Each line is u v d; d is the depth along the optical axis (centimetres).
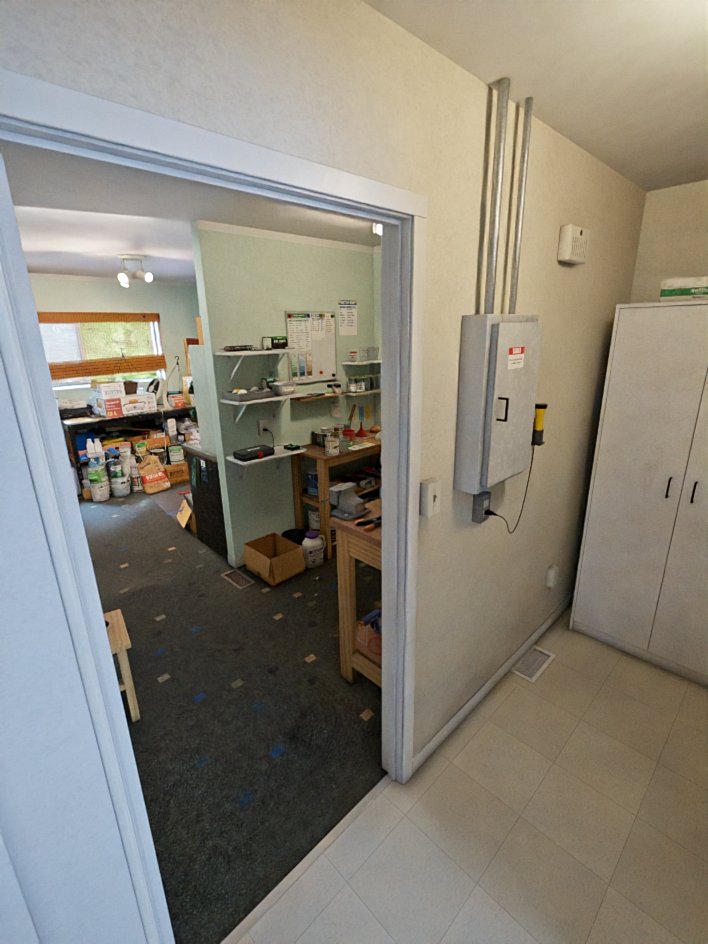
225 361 307.7
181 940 134.8
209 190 220.4
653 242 242.9
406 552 148.7
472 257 142.0
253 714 214.0
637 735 198.4
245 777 183.8
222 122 80.7
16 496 37.1
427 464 147.7
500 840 159.1
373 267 385.6
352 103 99.2
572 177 178.1
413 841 159.4
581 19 103.1
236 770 186.8
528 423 166.4
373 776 182.9
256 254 307.8
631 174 211.3
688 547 214.8
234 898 144.6
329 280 355.7
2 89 59.3
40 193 218.9
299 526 376.9
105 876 50.0
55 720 42.8
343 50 95.0
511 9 99.3
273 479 356.6
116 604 304.0
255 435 336.6
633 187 225.5
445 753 192.1
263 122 86.0
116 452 530.7
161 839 161.9
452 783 179.4
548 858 153.4
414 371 131.3
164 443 568.8
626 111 148.4
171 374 616.5
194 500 382.5
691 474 207.5
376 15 98.9
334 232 321.6
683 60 120.2
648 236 243.9
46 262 422.0
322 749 195.3
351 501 213.5
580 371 225.5
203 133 77.7
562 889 144.9
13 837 42.3
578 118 152.6
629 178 217.1
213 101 78.9
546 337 190.6
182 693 227.4
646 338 208.4
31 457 37.7
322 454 341.7
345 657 229.9
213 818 168.5
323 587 318.4
